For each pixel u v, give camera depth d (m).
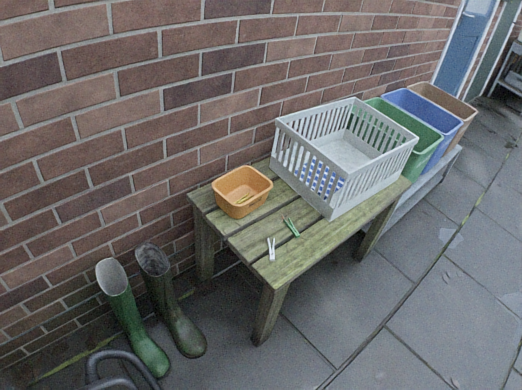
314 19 0.958
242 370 1.068
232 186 1.019
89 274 0.954
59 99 0.595
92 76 0.621
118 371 0.991
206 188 1.030
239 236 0.908
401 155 1.143
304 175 1.010
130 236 0.991
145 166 0.876
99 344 1.046
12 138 0.564
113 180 0.825
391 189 1.152
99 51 0.596
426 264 1.525
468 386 1.070
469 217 1.835
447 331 1.256
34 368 0.922
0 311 0.765
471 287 1.443
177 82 0.783
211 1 0.697
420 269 1.498
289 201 1.052
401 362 1.141
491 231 1.768
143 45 0.656
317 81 1.171
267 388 1.031
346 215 1.023
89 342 1.041
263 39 0.877
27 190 0.656
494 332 1.260
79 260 0.891
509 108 3.530
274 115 1.126
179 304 1.224
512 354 1.177
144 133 0.804
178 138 0.897
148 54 0.678
